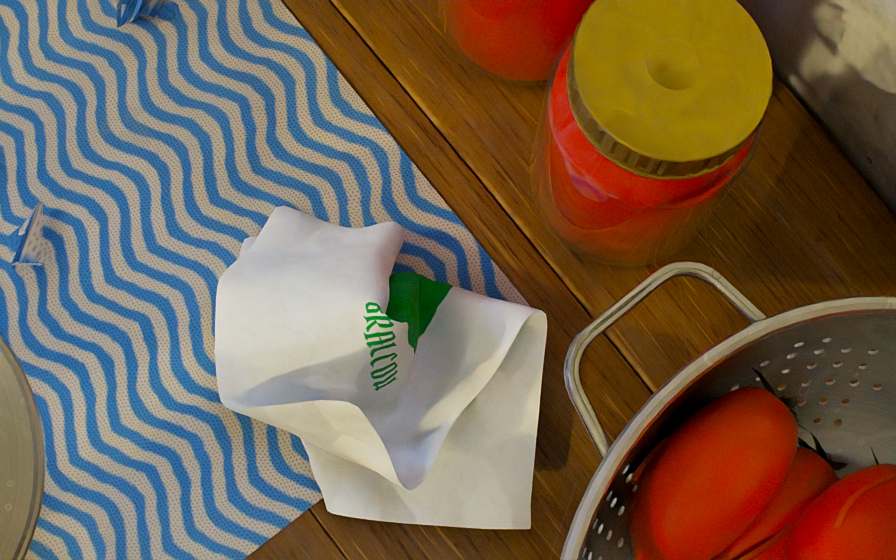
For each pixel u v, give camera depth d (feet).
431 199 1.709
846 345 1.372
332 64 1.757
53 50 1.763
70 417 1.630
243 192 1.710
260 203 1.706
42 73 1.753
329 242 1.632
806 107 1.780
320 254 1.585
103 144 1.725
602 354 1.662
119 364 1.649
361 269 1.514
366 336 1.475
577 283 1.685
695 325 1.672
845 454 1.516
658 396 1.231
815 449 1.516
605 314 1.259
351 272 1.511
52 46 1.764
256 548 1.592
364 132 1.732
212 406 1.637
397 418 1.611
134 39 1.765
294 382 1.533
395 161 1.722
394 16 1.780
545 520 1.608
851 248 1.701
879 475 1.323
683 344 1.666
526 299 1.679
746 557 1.354
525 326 1.584
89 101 1.741
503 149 1.731
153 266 1.683
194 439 1.626
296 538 1.599
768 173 1.727
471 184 1.718
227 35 1.766
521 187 1.718
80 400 1.635
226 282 1.535
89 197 1.707
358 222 1.700
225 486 1.612
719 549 1.310
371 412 1.590
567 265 1.691
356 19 1.779
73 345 1.654
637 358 1.661
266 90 1.746
